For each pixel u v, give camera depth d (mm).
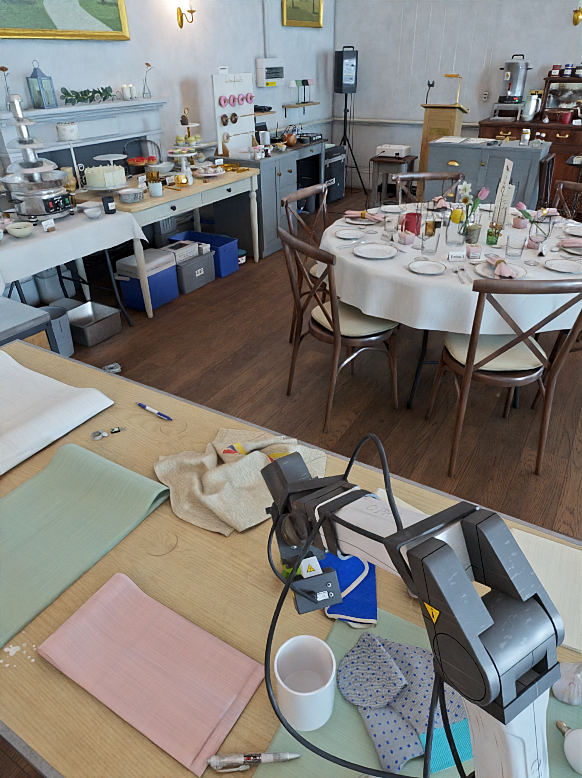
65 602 883
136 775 668
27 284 3767
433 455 2356
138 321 3611
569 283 1739
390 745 677
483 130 5547
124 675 771
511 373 2079
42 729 716
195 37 4527
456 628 400
